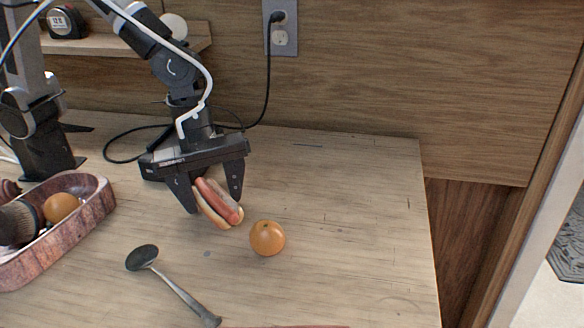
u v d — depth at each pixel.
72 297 0.465
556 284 1.556
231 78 0.821
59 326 0.430
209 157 0.502
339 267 0.502
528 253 0.883
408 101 0.763
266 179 0.678
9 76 0.584
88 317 0.440
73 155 0.716
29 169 0.685
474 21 0.658
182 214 0.599
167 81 0.513
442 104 0.751
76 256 0.524
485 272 1.022
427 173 0.843
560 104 0.707
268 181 0.673
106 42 0.742
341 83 0.773
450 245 1.054
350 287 0.474
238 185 0.592
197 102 0.519
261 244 0.493
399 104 0.771
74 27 0.752
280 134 0.823
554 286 1.548
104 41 0.749
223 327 0.421
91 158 0.749
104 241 0.549
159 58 0.504
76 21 0.751
